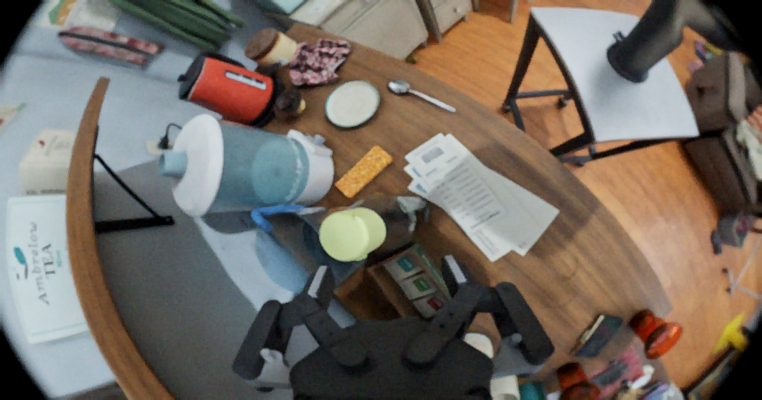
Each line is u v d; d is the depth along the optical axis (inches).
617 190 33.05
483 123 13.69
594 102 12.00
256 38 16.71
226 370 6.90
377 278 14.90
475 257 14.24
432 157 14.95
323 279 5.51
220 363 7.05
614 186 33.34
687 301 19.75
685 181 23.57
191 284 9.75
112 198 8.87
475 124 13.89
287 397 7.37
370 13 27.50
